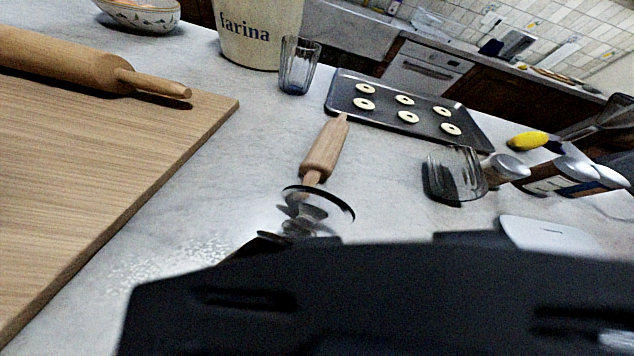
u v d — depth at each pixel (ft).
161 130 0.707
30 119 0.608
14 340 0.365
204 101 0.874
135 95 0.791
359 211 0.756
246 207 0.652
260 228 0.617
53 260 0.411
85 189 0.516
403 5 4.987
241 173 0.736
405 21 5.184
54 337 0.379
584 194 1.149
